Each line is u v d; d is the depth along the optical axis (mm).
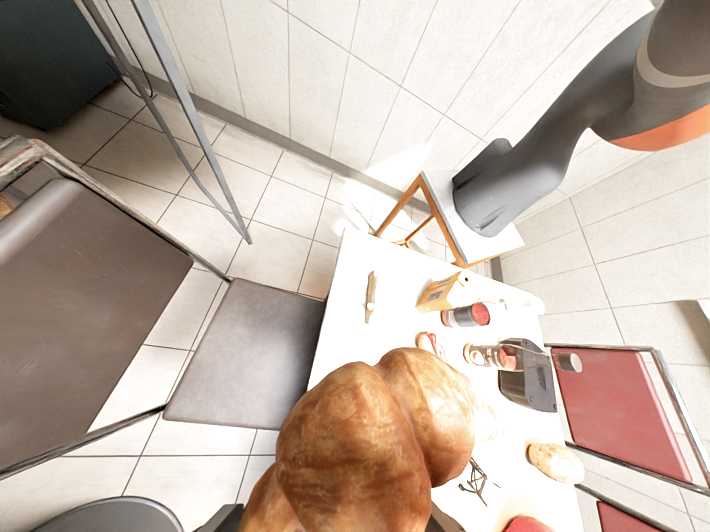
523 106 941
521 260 1560
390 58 860
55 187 202
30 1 717
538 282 1403
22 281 191
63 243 211
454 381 70
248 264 1027
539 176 445
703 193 869
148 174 984
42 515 583
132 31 908
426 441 61
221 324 520
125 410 709
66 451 273
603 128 363
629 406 574
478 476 365
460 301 493
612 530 567
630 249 1029
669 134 300
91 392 276
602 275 1103
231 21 830
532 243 1513
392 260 452
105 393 295
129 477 665
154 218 933
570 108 372
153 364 774
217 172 604
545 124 408
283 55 905
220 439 778
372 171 1408
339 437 53
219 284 948
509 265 1645
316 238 1228
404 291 437
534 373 441
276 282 1052
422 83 921
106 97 1025
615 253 1077
